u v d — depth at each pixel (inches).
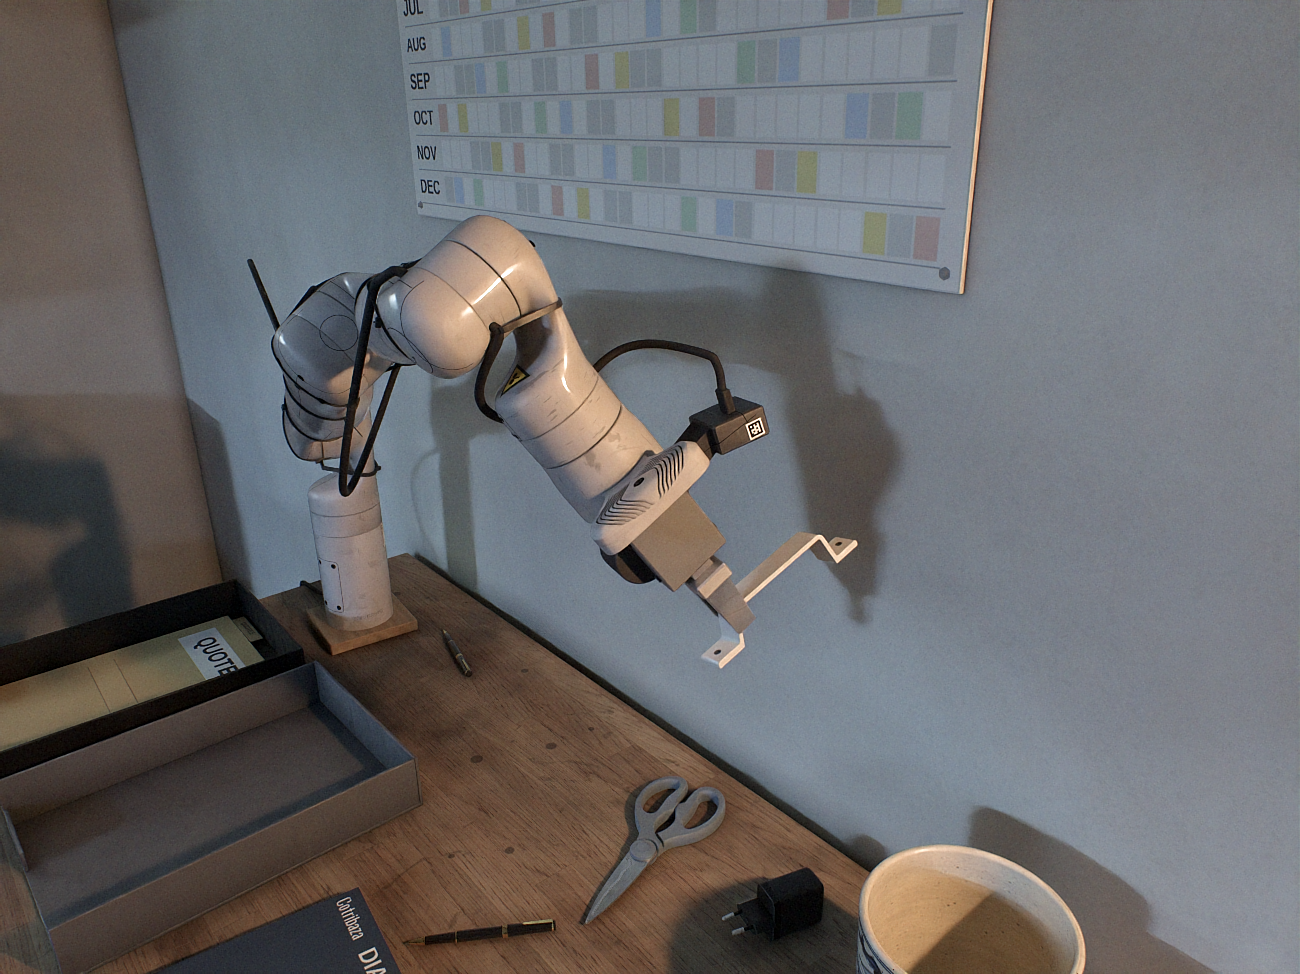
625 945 33.45
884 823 36.11
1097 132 24.10
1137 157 23.53
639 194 37.55
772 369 34.74
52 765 39.88
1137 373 24.81
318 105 58.44
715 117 33.49
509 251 23.15
